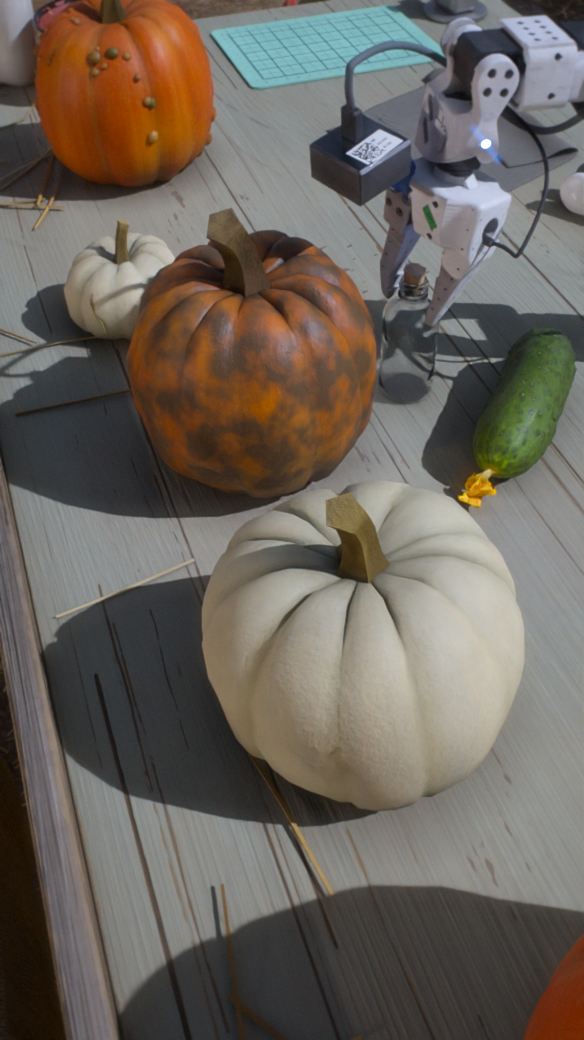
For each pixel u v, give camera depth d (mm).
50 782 478
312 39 1164
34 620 570
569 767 505
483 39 535
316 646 412
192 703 534
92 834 483
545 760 508
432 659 412
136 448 677
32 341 756
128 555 609
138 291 725
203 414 557
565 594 583
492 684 433
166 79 839
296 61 1120
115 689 541
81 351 753
